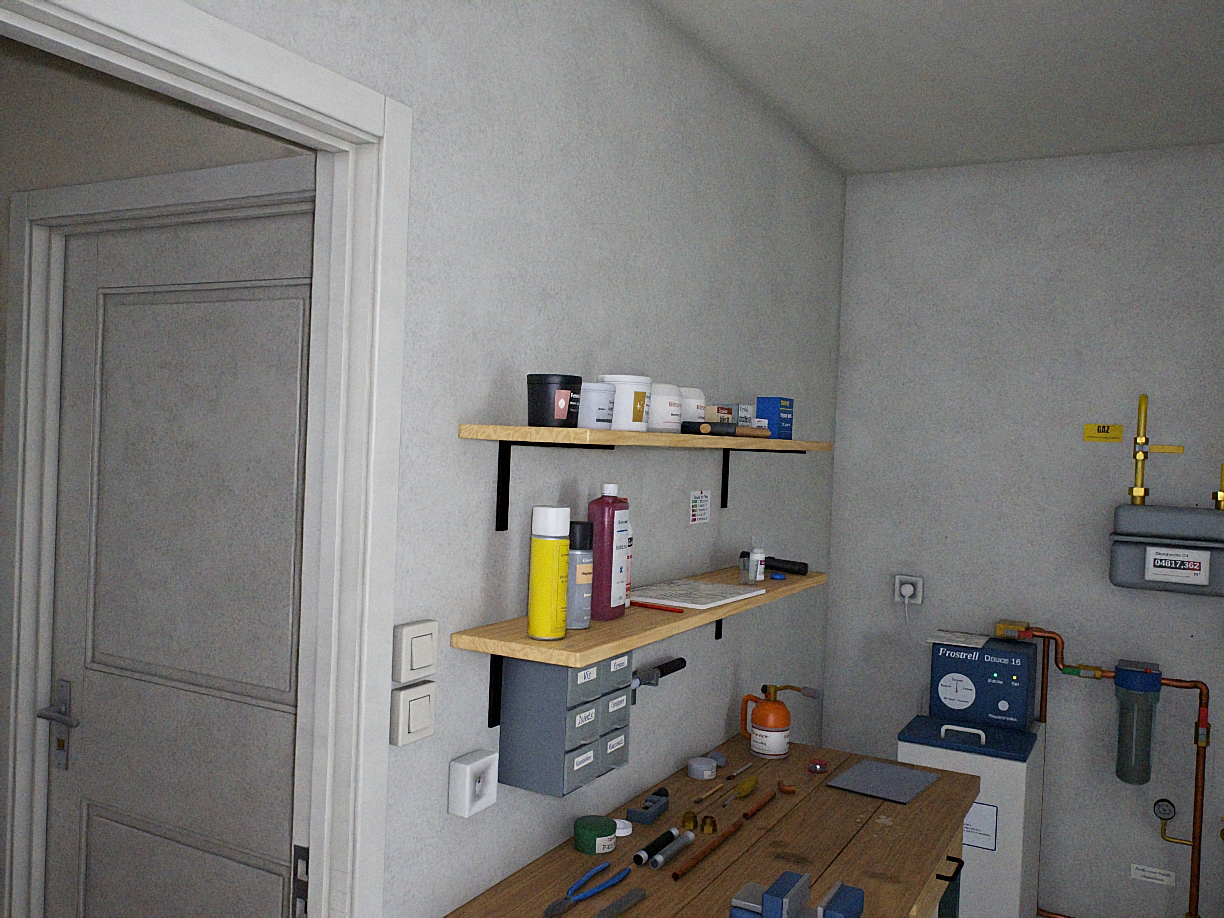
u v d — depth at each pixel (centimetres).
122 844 204.4
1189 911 279.2
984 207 312.4
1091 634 297.9
